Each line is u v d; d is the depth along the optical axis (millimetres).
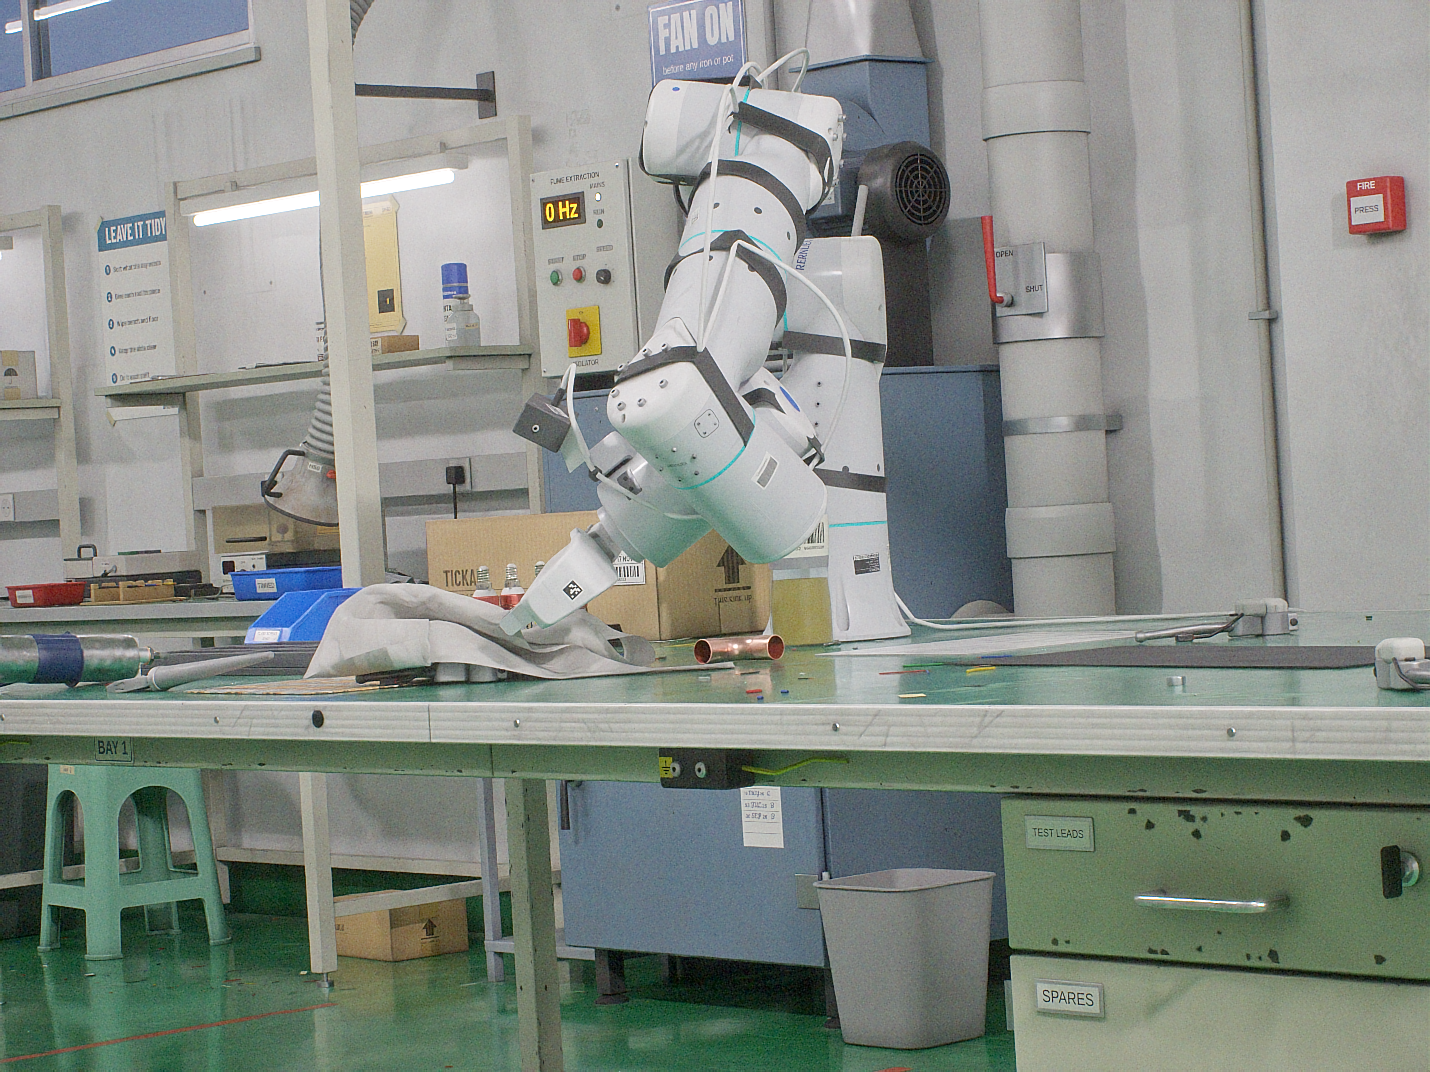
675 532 3246
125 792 8050
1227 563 6391
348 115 4362
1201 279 6401
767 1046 6162
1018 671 2955
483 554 4225
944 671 3024
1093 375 6399
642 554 3251
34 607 8035
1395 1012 2342
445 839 8162
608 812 6687
